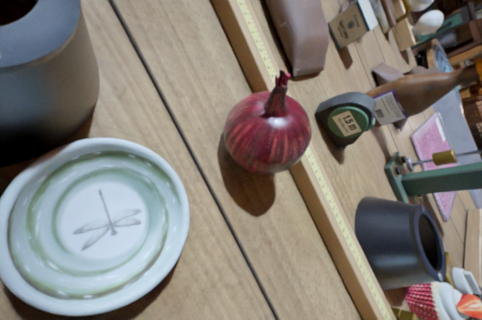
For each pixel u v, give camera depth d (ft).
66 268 0.453
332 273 1.011
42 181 0.443
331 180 1.170
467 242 2.536
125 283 0.491
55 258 0.447
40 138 0.456
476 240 2.519
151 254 0.542
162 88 0.696
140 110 0.640
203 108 0.773
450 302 1.250
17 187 0.403
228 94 0.857
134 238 0.538
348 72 1.746
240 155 0.680
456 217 2.648
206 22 0.864
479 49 14.375
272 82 0.912
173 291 0.594
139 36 0.687
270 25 1.121
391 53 2.510
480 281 2.151
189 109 0.739
